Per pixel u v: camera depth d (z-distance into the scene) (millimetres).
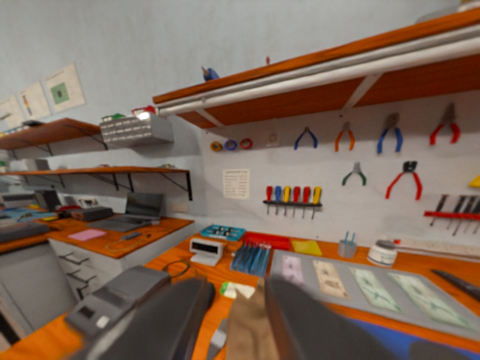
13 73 1174
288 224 702
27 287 731
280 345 51
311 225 665
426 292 358
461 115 420
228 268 472
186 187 884
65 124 828
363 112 491
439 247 498
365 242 606
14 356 243
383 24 433
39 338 270
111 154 1040
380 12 429
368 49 269
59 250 714
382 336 269
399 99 447
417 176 478
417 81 362
